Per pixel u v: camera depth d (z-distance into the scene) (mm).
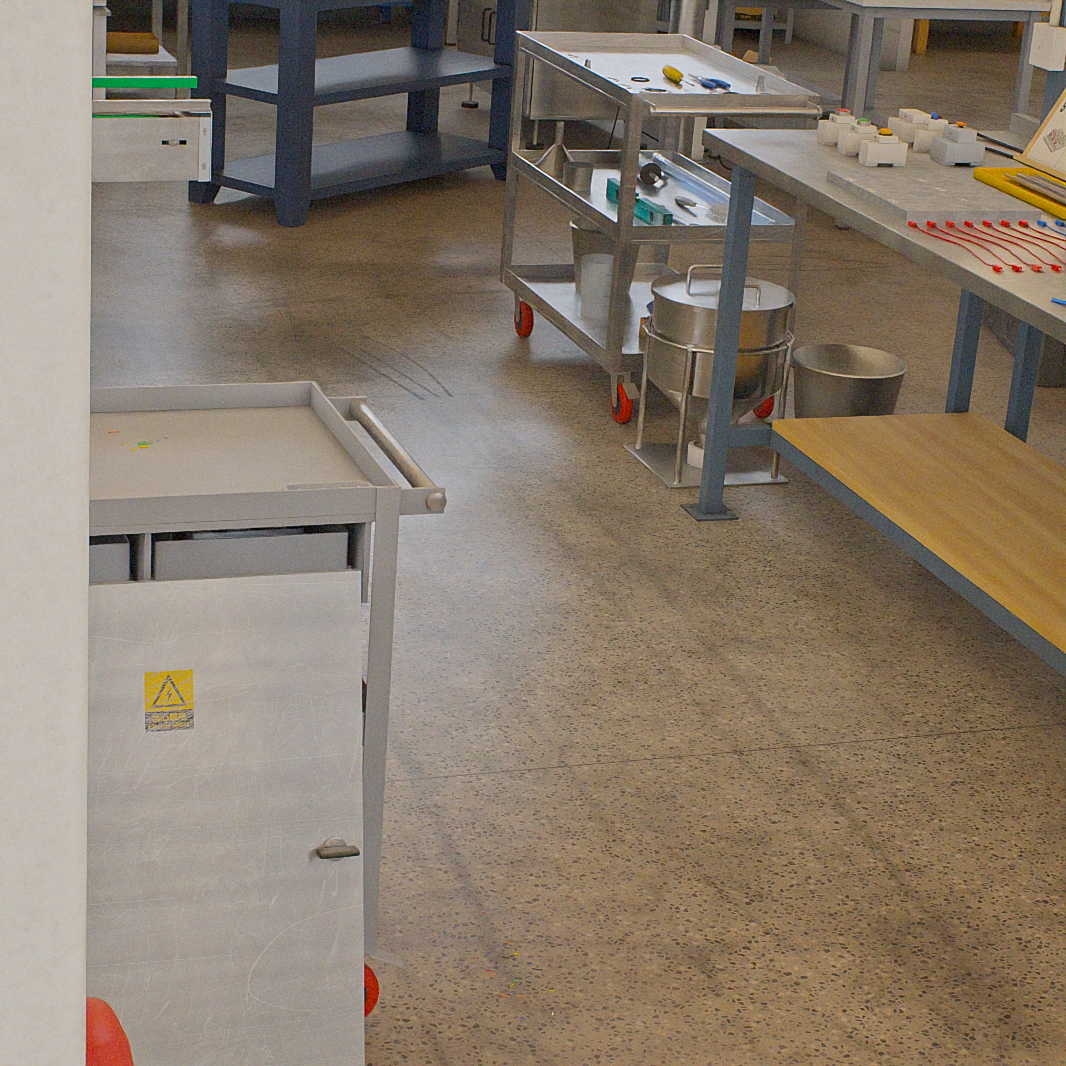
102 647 2893
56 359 772
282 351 6307
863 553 5185
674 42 6519
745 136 5041
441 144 8455
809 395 5644
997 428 5359
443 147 8408
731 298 5164
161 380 5993
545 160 6386
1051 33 4973
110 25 11045
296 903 3026
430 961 3464
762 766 4153
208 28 7611
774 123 8806
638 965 3495
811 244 7902
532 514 5267
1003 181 4679
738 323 5191
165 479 3041
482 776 4039
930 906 3725
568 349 6519
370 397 5985
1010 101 10848
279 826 3003
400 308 6791
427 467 5514
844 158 4893
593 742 4195
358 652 3001
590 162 6564
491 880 3703
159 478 3043
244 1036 3031
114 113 5509
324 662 2988
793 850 3868
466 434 5762
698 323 5402
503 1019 3332
